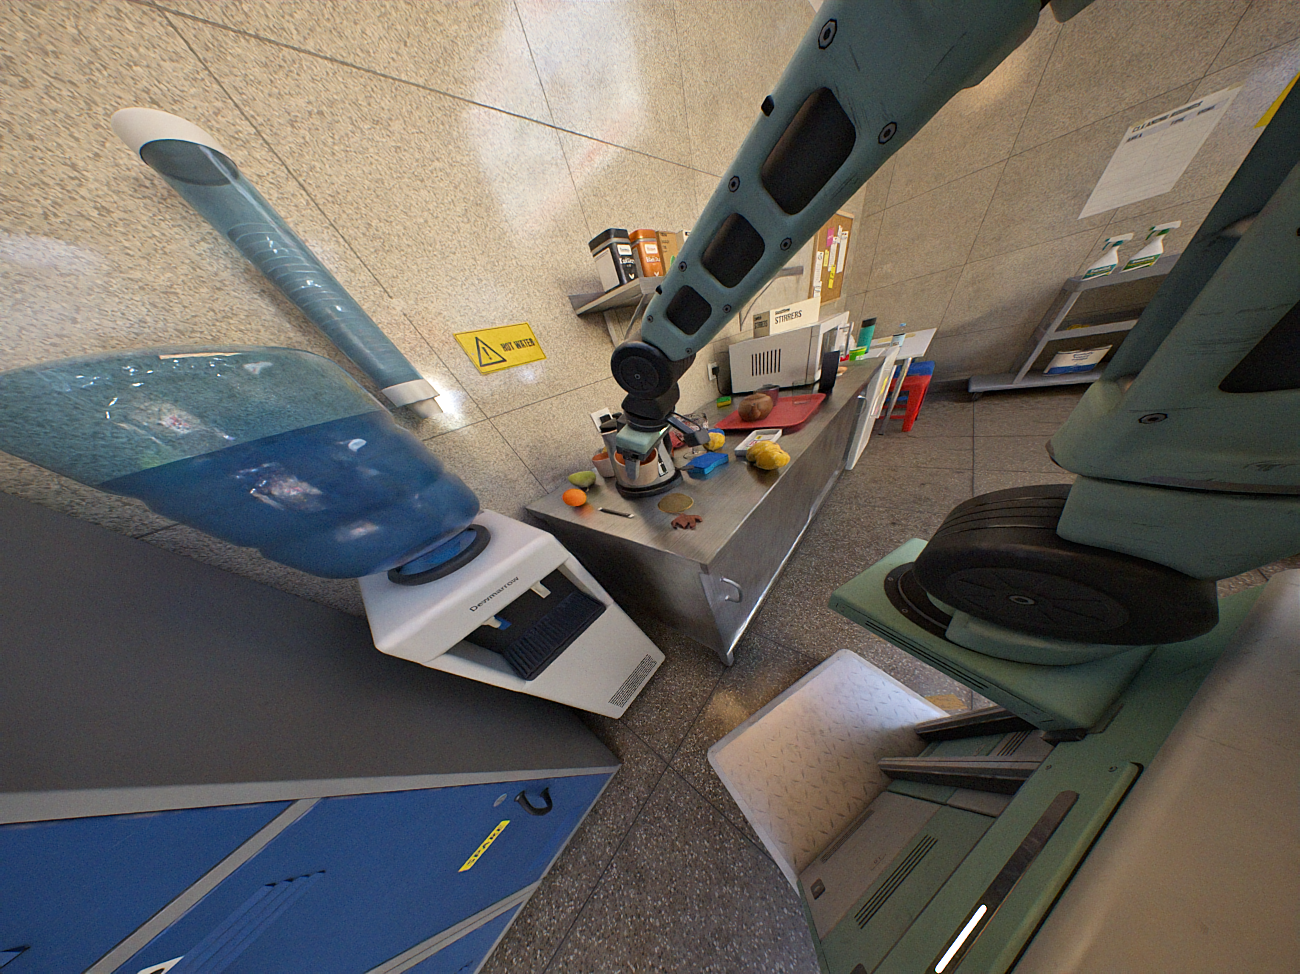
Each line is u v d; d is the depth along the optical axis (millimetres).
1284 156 98
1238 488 114
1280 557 123
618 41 629
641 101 705
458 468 657
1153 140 1480
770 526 792
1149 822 120
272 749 255
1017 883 133
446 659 418
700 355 1210
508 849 518
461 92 482
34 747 171
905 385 1983
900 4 91
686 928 579
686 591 611
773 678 934
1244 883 104
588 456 930
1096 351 1890
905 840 370
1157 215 1609
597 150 666
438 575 440
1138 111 1451
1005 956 113
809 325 1019
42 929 173
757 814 599
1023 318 2119
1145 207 1610
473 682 670
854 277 2429
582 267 725
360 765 296
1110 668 210
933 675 835
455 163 503
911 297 2340
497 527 561
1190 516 127
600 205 710
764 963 528
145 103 314
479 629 554
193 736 226
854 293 2502
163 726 220
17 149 280
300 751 269
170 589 342
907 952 142
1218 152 1425
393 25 414
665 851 674
